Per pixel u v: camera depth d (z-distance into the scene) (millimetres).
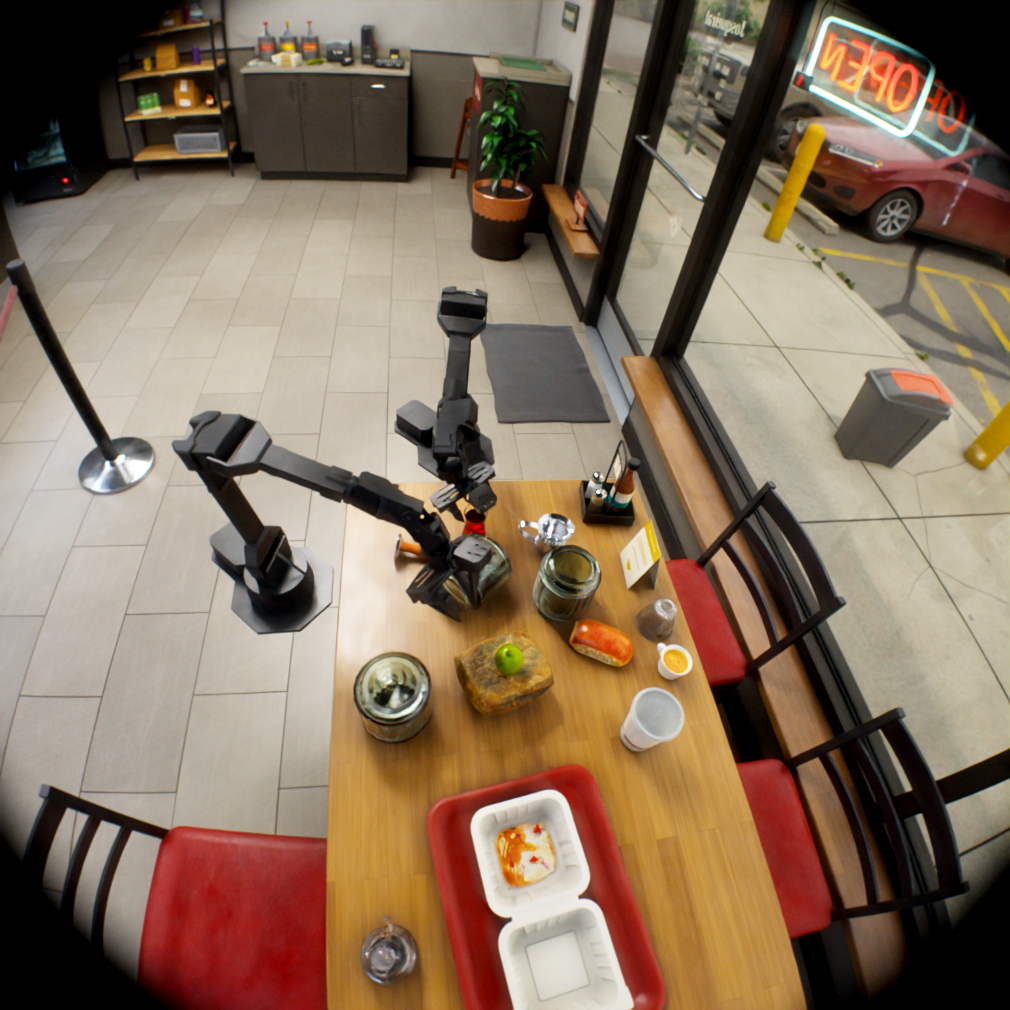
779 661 1472
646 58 2250
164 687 1634
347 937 742
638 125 2443
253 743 1572
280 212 3924
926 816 929
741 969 764
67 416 2322
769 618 1397
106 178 4200
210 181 4239
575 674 1070
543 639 1110
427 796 893
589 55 3024
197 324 2881
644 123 2432
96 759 1457
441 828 853
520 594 1172
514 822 878
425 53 4136
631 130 2484
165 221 3683
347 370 2763
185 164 4482
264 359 2743
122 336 2746
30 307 1541
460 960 727
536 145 3266
